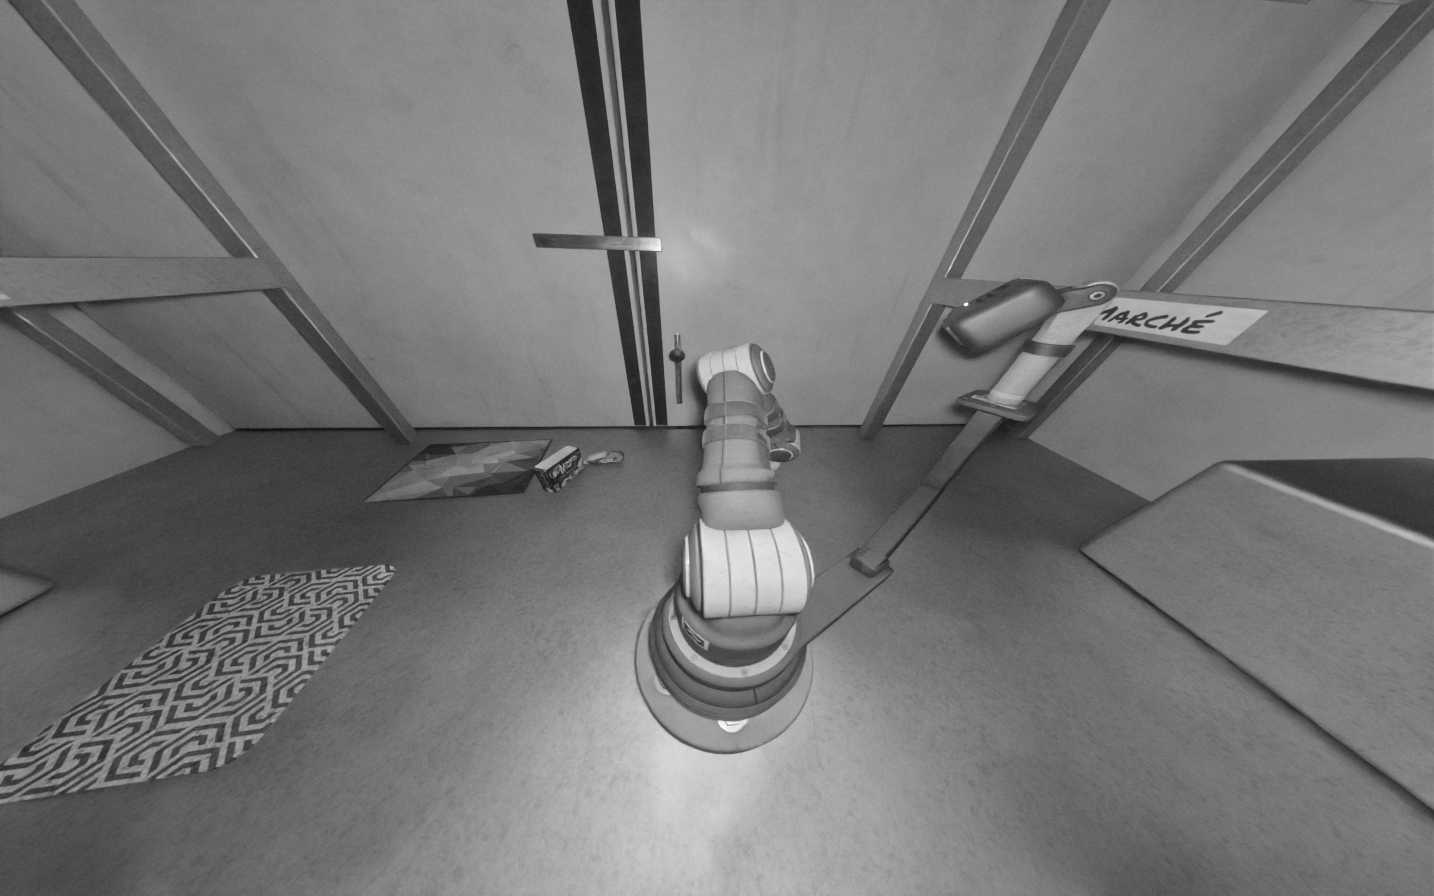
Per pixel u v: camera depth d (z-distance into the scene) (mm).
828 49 393
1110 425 647
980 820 243
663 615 252
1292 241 451
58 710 285
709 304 597
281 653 327
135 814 235
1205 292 527
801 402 769
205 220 414
